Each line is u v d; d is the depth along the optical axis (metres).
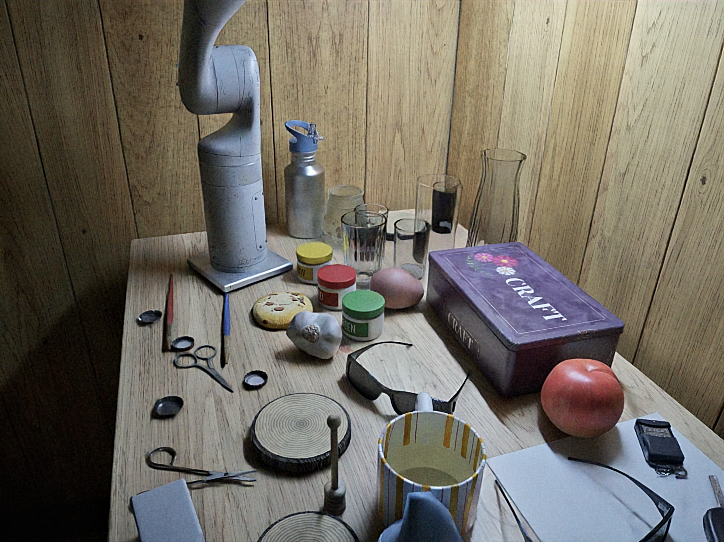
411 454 0.531
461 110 1.097
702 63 0.580
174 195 1.034
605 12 0.702
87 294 1.065
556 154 0.838
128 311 0.792
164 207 1.038
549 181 0.863
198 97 0.732
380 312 0.726
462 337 0.719
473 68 1.032
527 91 0.884
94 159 0.961
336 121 1.070
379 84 1.064
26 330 1.057
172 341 0.728
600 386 0.545
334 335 0.679
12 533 1.244
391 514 0.466
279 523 0.466
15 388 1.103
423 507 0.369
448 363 0.697
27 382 1.105
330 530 0.461
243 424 0.594
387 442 0.500
